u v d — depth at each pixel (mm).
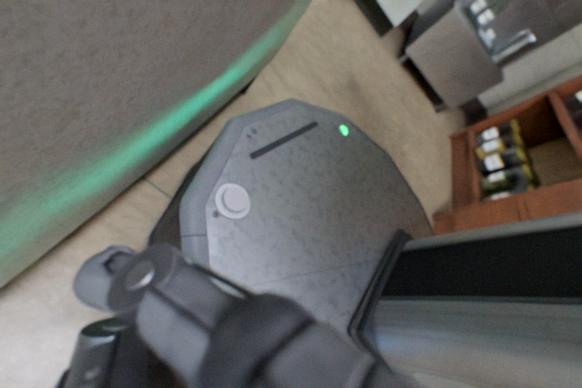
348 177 479
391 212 523
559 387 223
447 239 414
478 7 1422
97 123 181
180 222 282
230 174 325
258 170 355
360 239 434
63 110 144
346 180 472
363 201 480
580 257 273
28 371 358
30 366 360
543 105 1470
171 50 190
